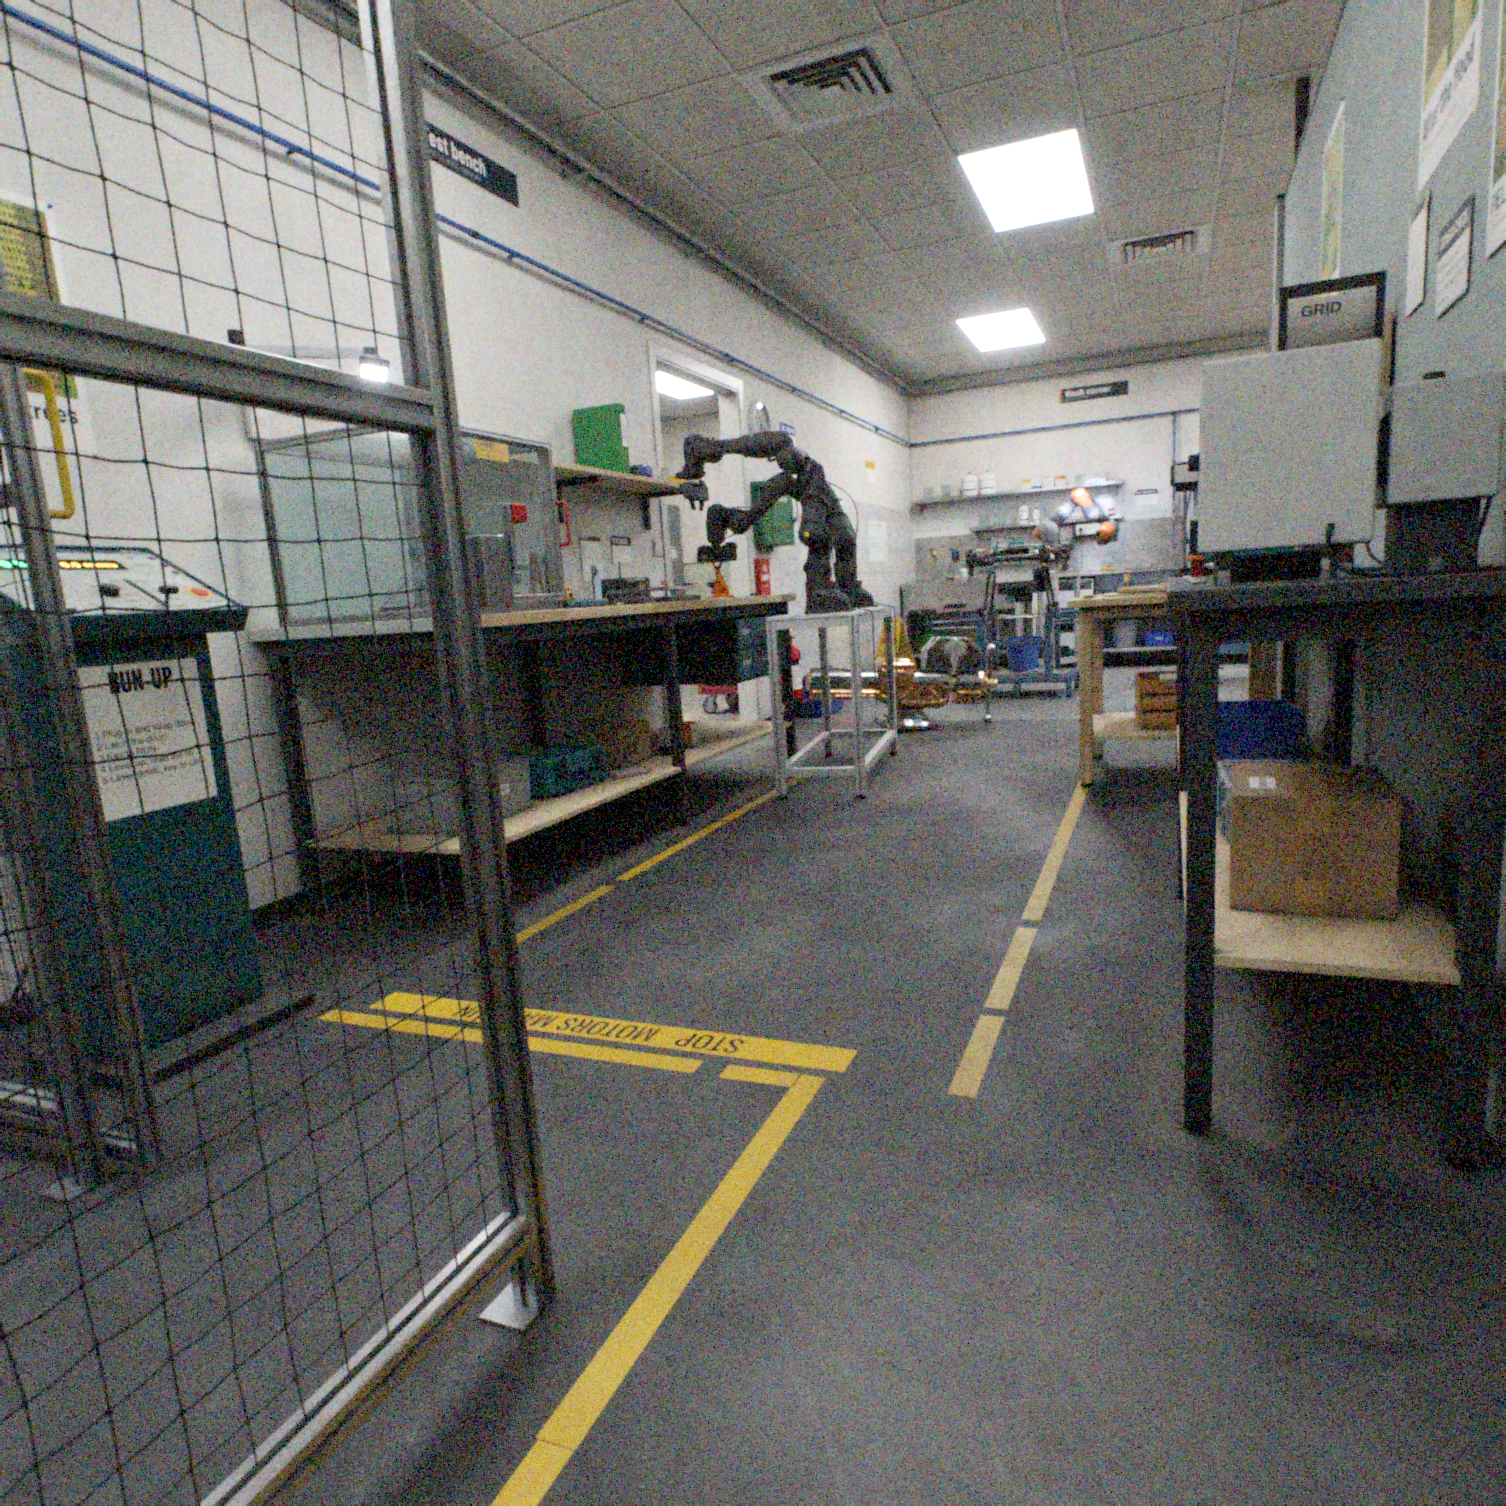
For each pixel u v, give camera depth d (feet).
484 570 3.650
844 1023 6.622
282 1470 2.881
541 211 13.686
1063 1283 4.055
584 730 12.718
